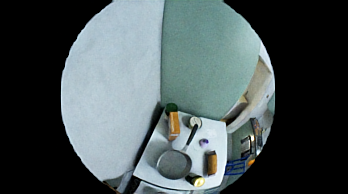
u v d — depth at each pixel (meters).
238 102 1.232
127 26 0.094
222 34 0.161
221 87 0.331
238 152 0.680
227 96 0.346
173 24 0.211
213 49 0.231
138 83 0.240
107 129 0.129
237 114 1.661
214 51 0.235
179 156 0.294
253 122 0.664
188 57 0.304
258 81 0.805
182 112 0.533
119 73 0.144
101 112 0.110
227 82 0.297
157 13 0.148
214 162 0.202
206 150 0.310
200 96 0.426
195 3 0.091
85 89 0.064
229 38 0.155
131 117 0.241
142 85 0.269
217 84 0.332
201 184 0.093
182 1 0.099
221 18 0.102
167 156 0.293
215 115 0.484
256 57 0.106
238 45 0.149
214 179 0.129
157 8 0.126
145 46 0.201
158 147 0.334
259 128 0.462
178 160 0.276
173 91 0.475
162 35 0.263
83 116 0.060
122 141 0.195
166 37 0.266
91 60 0.060
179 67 0.355
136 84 0.230
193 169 0.226
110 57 0.101
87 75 0.062
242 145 0.652
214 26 0.152
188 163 0.238
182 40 0.257
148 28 0.165
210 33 0.186
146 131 0.430
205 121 0.474
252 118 0.749
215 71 0.294
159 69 0.387
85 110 0.066
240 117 1.008
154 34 0.213
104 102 0.117
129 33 0.114
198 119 0.437
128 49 0.141
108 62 0.102
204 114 0.518
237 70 0.229
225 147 0.294
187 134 0.403
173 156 0.294
